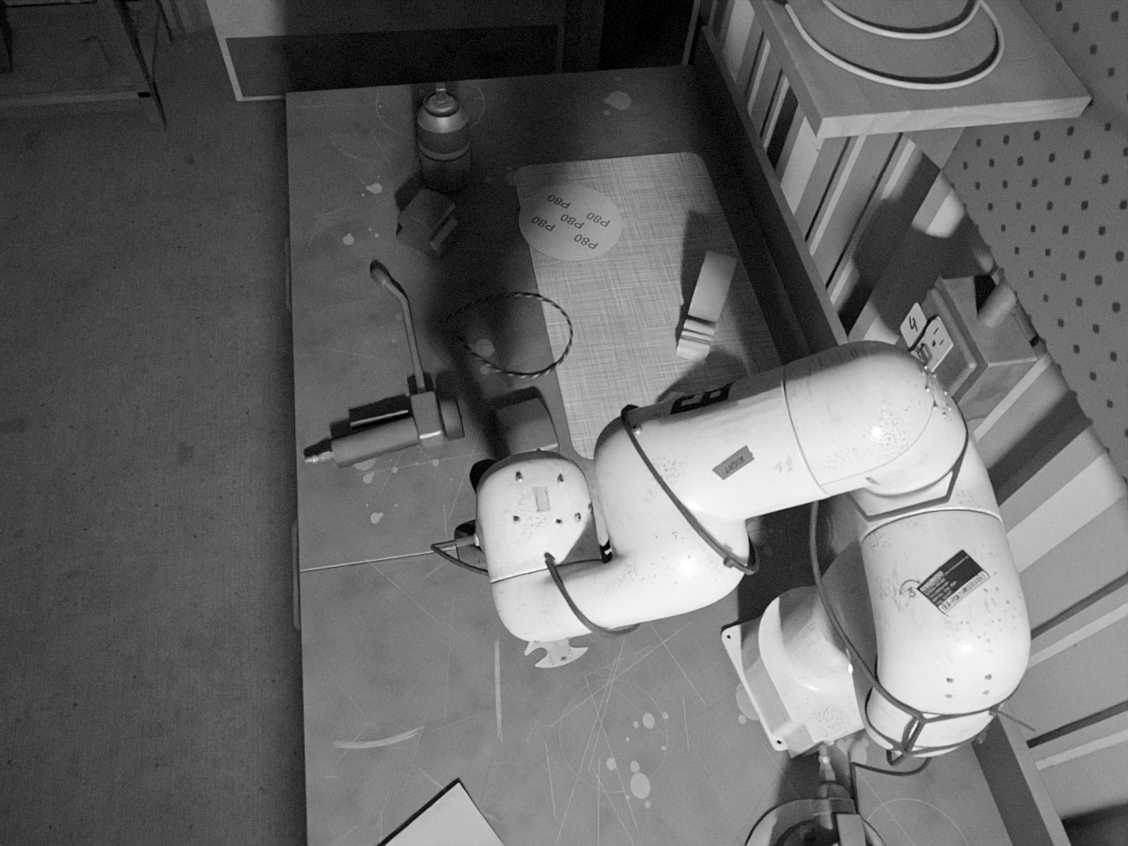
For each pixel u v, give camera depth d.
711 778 0.850
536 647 0.853
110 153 2.513
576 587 0.519
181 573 1.860
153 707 1.712
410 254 1.186
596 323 1.137
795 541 0.989
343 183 1.250
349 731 0.854
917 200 0.964
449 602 0.929
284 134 2.594
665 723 0.875
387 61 2.595
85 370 2.117
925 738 0.564
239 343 2.184
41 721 1.687
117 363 2.133
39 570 1.846
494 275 1.174
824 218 1.177
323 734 0.851
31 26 2.564
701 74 1.404
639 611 0.506
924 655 0.465
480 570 0.642
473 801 0.827
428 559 0.954
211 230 2.378
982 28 0.653
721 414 0.485
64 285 2.251
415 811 0.820
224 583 1.853
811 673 0.810
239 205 2.433
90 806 1.613
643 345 1.122
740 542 0.503
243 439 2.040
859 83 0.610
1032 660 0.863
